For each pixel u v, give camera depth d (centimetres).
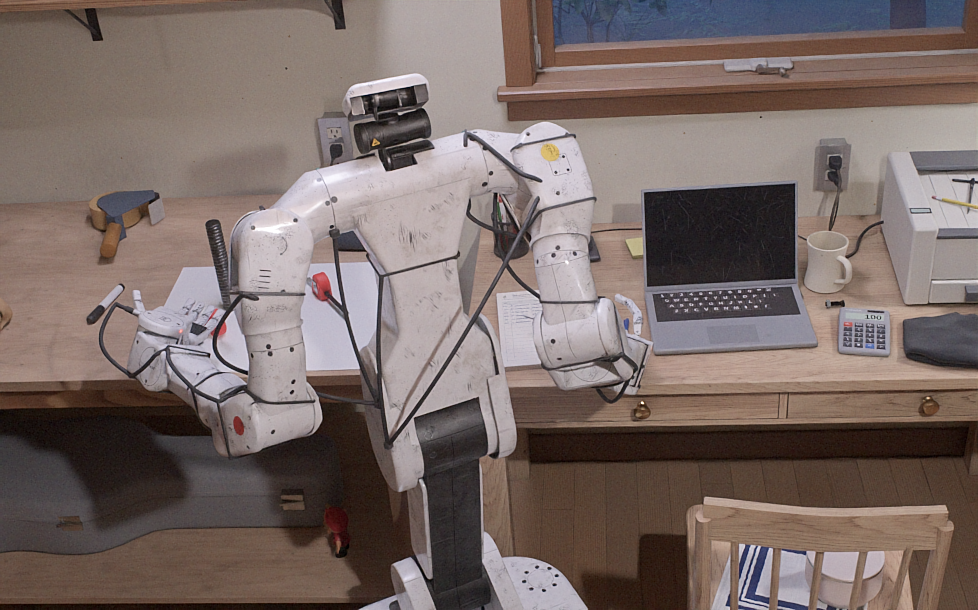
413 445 210.6
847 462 341.6
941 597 299.9
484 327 216.0
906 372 250.8
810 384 251.4
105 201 299.8
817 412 259.8
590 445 346.9
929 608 211.4
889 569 246.7
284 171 307.8
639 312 247.8
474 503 227.0
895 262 278.4
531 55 287.1
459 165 196.0
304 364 194.2
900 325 264.1
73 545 301.0
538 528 329.4
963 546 312.9
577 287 195.9
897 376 250.0
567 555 320.6
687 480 340.4
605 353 197.4
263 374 190.8
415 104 193.2
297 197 189.1
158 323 218.3
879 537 201.3
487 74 290.4
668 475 342.6
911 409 257.8
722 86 283.4
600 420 264.7
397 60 290.0
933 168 280.4
